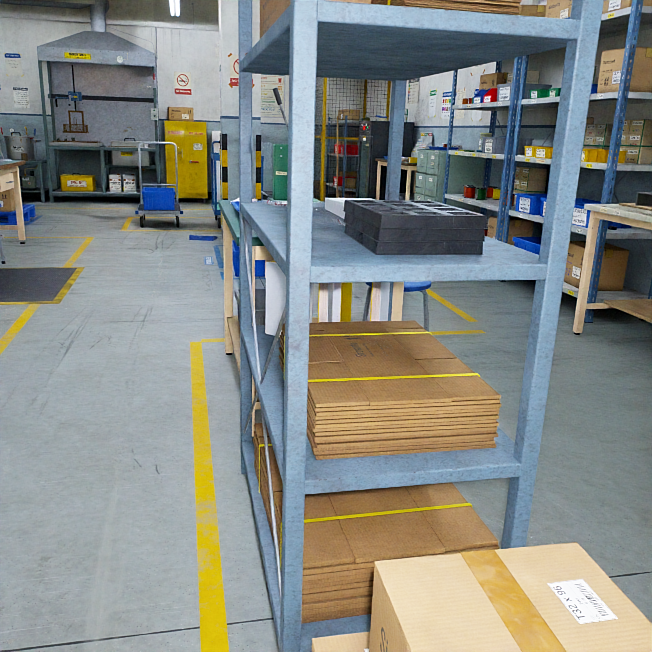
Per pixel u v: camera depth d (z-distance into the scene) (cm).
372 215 115.9
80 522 183.0
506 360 328.9
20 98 931.9
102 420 246.7
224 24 580.4
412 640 68.4
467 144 671.4
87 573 162.3
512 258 113.8
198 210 885.9
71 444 227.4
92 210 848.2
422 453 123.5
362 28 96.2
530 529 187.0
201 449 226.9
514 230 526.5
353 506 147.9
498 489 207.8
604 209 342.1
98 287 448.0
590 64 101.0
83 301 411.3
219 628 145.9
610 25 411.9
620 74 377.1
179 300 421.6
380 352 145.5
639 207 341.9
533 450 120.2
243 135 180.8
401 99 187.0
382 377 130.2
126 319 376.3
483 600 74.7
